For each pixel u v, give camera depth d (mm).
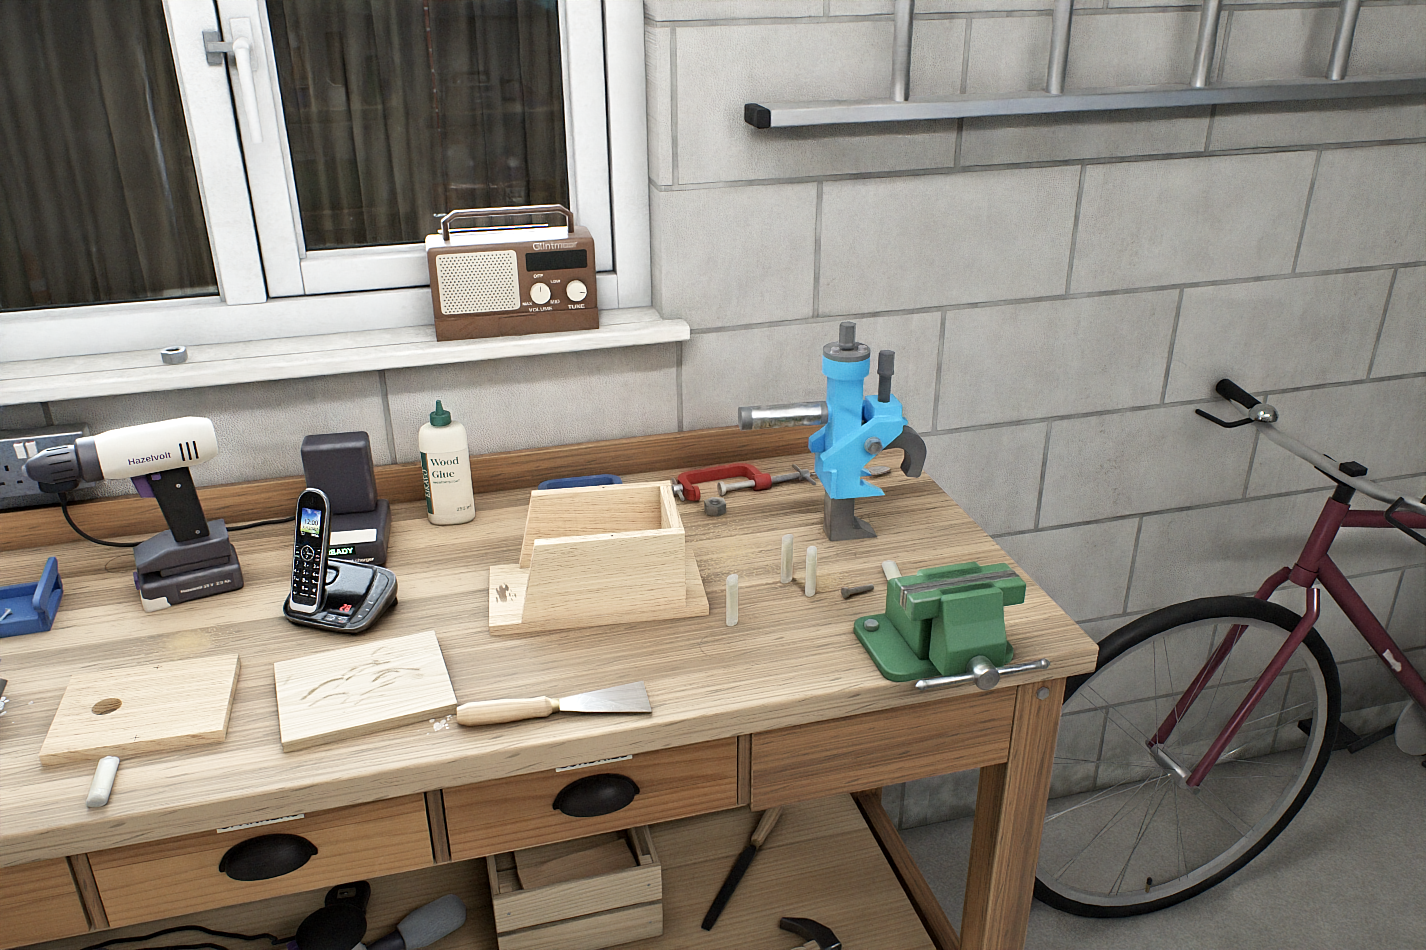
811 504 1809
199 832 1275
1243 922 2227
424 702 1343
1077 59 1820
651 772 1407
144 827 1212
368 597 1511
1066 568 2259
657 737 1341
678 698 1373
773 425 1611
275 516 1771
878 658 1420
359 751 1290
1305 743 2677
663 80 1667
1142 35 1832
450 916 1877
